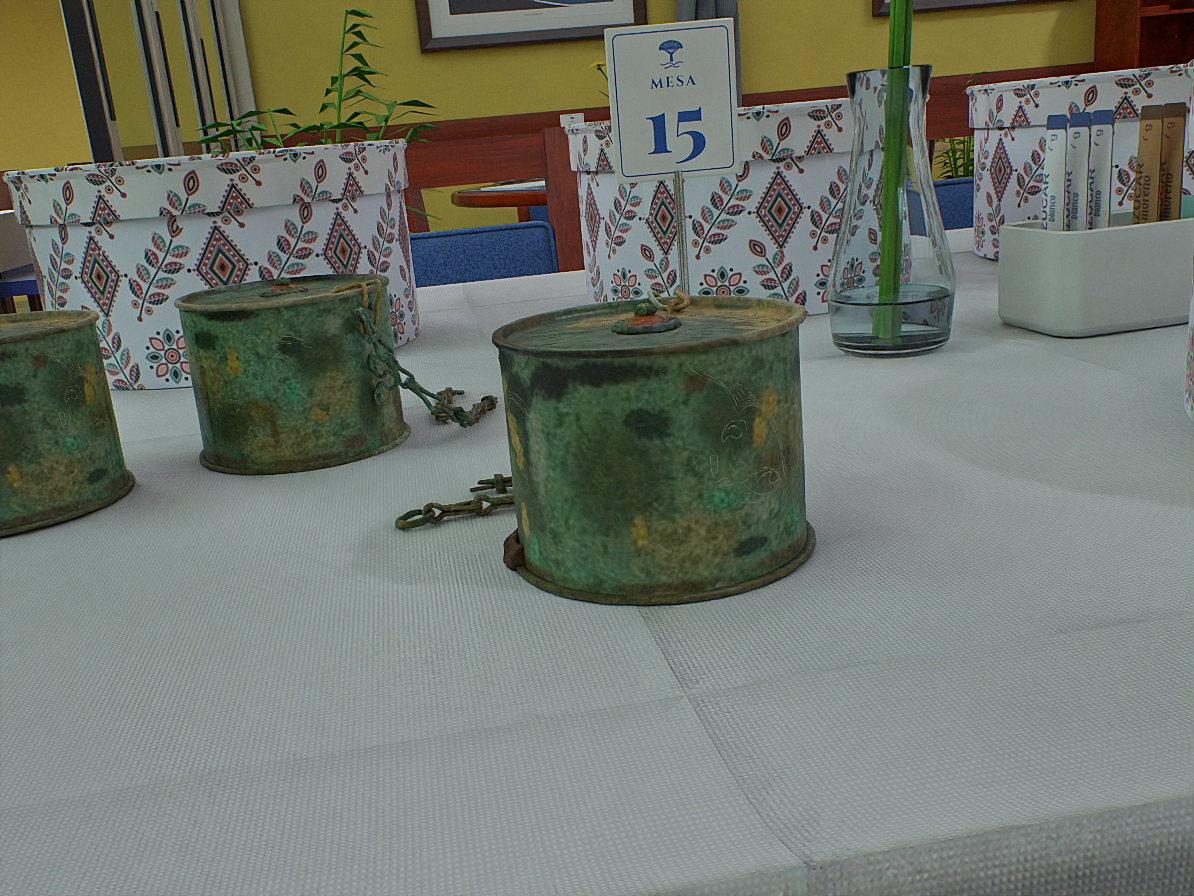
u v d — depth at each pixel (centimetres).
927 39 408.8
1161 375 49.7
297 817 22.2
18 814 23.3
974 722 23.4
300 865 20.6
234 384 46.0
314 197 66.2
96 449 43.8
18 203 67.5
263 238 65.3
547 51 387.4
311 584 34.3
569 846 20.2
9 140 822.6
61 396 42.2
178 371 66.1
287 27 371.7
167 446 52.9
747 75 401.0
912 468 40.1
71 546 39.9
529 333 34.7
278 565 36.2
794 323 30.7
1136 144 76.9
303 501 42.6
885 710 24.2
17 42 807.7
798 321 31.1
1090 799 19.5
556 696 26.1
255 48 371.7
